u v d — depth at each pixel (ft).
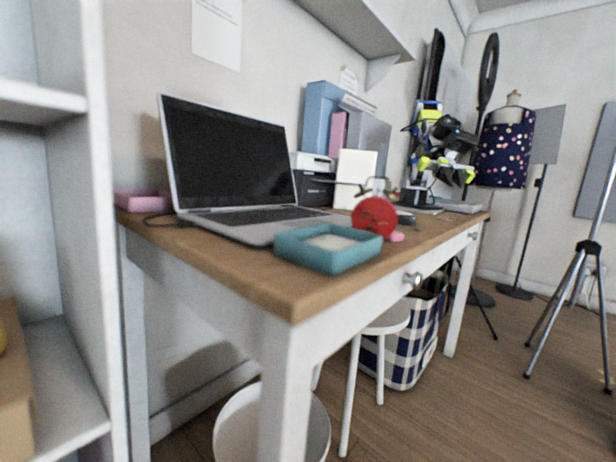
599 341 5.237
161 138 2.189
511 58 7.311
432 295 4.449
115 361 1.114
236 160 1.897
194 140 1.669
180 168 1.579
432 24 5.909
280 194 2.196
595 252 3.732
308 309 0.747
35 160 1.622
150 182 2.190
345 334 1.154
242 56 2.596
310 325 0.891
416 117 3.104
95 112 0.913
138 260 1.772
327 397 3.355
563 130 6.794
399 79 5.209
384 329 2.364
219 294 1.141
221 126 1.835
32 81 1.552
